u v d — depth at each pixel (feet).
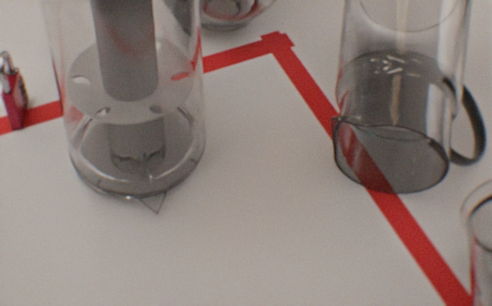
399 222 2.014
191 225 1.996
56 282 1.862
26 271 1.884
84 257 1.917
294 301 1.836
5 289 1.846
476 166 2.165
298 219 2.016
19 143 2.198
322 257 1.930
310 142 2.222
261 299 1.838
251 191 2.083
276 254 1.934
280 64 2.473
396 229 1.997
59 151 2.178
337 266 1.911
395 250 1.949
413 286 1.872
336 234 1.983
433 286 1.872
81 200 2.050
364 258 1.930
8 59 2.143
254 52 2.515
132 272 1.887
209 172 2.131
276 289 1.859
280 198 2.067
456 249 1.955
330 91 2.384
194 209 2.034
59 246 1.940
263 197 2.069
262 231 1.986
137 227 1.988
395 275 1.895
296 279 1.881
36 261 1.906
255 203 2.053
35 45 2.522
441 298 1.848
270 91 2.379
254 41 2.558
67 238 1.958
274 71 2.449
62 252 1.927
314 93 2.374
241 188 2.090
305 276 1.888
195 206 2.042
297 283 1.873
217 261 1.915
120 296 1.837
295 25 2.626
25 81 2.392
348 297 1.846
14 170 2.123
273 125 2.270
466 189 2.102
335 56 2.509
